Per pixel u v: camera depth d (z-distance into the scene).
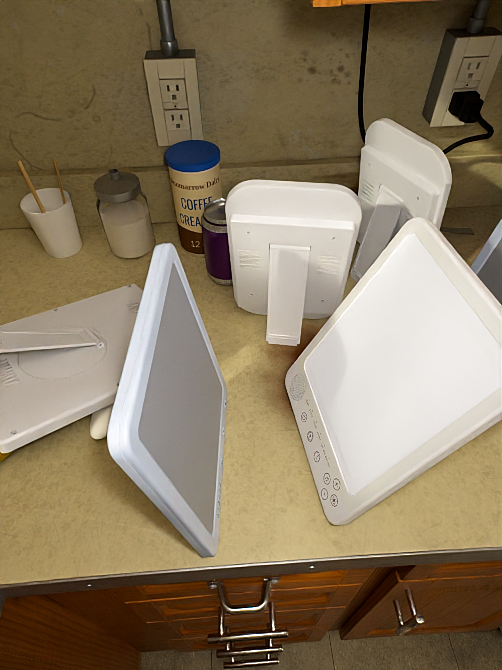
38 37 0.598
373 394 0.411
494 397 0.305
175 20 0.592
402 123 0.715
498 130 0.735
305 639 1.008
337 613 0.771
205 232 0.616
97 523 0.450
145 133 0.699
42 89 0.644
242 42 0.615
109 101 0.661
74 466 0.491
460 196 0.801
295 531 0.442
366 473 0.404
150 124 0.689
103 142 0.706
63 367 0.507
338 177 0.755
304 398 0.507
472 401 0.321
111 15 0.584
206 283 0.690
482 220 0.791
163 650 1.125
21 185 0.730
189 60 0.587
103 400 0.474
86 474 0.484
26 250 0.751
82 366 0.510
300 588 0.610
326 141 0.728
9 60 0.616
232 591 0.592
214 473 0.447
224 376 0.570
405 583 0.620
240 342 0.608
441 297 0.360
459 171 0.763
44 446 0.508
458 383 0.334
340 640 1.134
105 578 0.417
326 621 0.829
